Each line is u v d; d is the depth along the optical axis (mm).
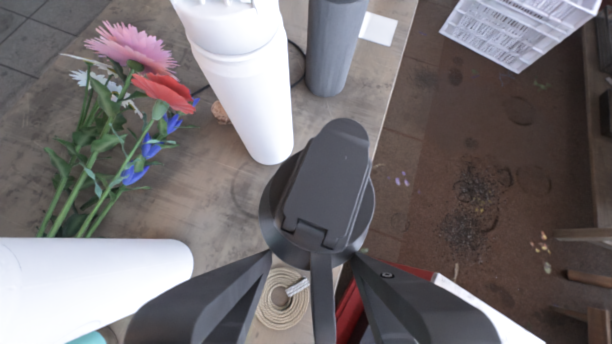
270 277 287
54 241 146
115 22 421
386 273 92
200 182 330
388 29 441
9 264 113
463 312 63
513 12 1246
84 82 312
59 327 131
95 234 301
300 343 272
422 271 498
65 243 150
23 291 112
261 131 236
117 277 170
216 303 71
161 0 443
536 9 1184
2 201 310
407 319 69
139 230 305
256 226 313
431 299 71
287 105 229
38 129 346
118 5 434
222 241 305
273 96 192
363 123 373
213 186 329
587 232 992
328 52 292
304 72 396
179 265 258
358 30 276
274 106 205
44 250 132
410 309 67
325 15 247
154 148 301
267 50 150
